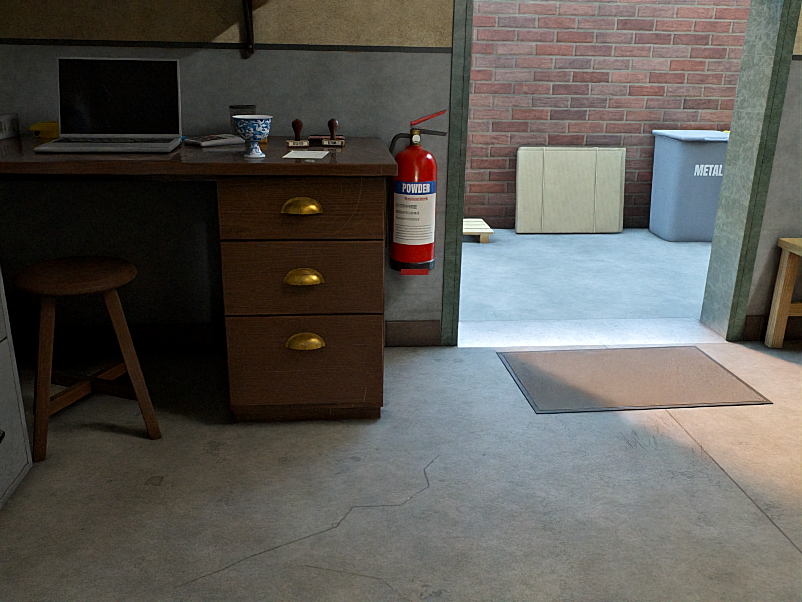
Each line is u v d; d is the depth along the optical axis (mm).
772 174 2532
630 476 1817
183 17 2201
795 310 2628
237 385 1940
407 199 2275
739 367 2484
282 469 1818
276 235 1820
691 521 1643
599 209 4339
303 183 1785
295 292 1872
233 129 2184
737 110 2621
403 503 1689
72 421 2034
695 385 2327
